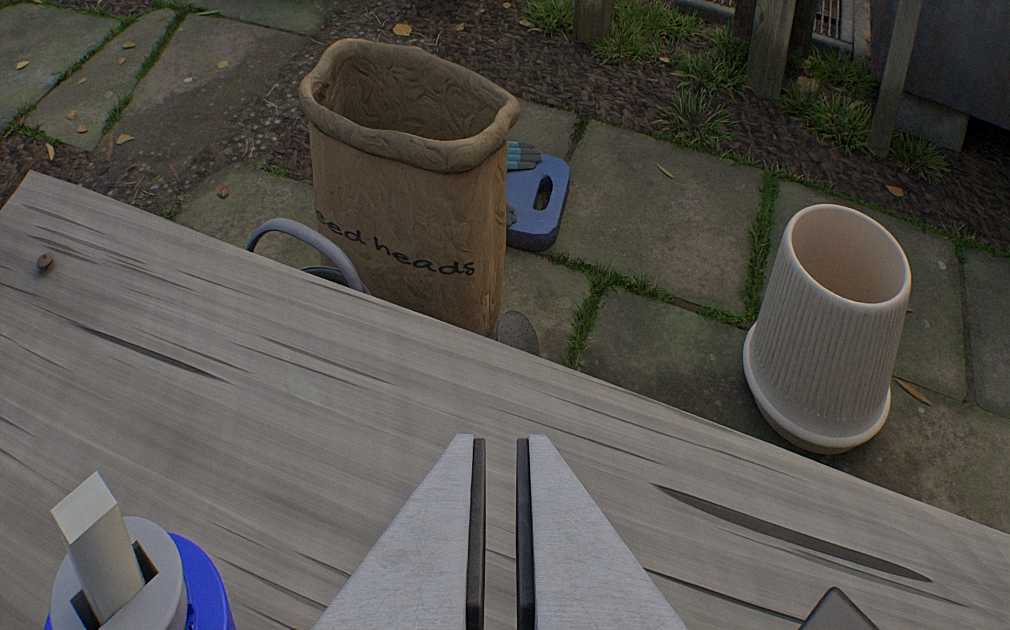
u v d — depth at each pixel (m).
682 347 1.516
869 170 1.930
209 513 0.224
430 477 0.124
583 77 2.140
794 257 1.277
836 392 1.280
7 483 0.225
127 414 0.245
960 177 1.940
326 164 1.353
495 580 0.215
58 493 0.224
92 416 0.243
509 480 0.234
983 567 0.219
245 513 0.225
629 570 0.106
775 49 2.062
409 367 0.261
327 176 1.363
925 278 1.673
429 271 1.349
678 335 1.536
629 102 2.069
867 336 1.228
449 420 0.248
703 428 0.250
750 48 2.090
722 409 1.422
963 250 1.742
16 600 0.200
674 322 1.558
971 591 0.214
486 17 2.344
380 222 1.348
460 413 0.250
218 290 0.281
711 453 0.243
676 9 2.417
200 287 0.282
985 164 1.986
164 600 0.140
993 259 1.728
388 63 1.432
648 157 1.909
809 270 1.448
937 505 1.293
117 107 1.995
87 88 2.068
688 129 1.986
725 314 1.578
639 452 0.242
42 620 0.198
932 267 1.698
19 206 0.313
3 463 0.230
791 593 0.214
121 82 2.085
